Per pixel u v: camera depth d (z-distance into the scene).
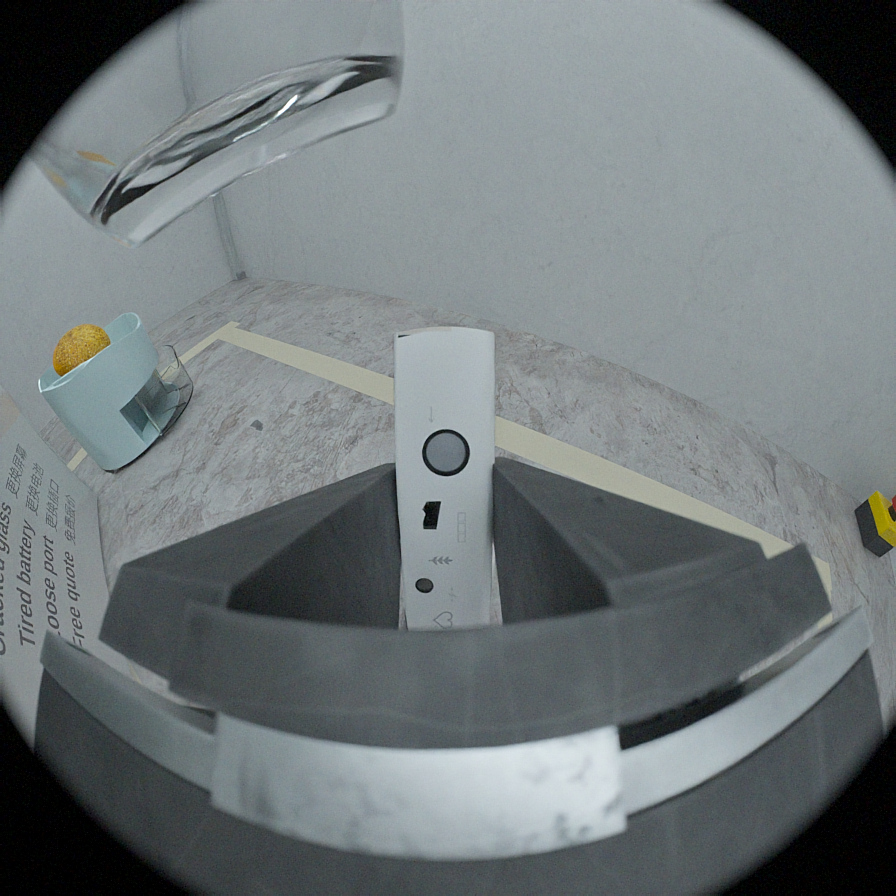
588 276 0.313
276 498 0.230
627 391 0.335
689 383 0.329
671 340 0.309
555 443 0.278
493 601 0.189
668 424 0.303
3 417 0.074
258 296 0.503
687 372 0.321
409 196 0.333
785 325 0.209
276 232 0.466
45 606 0.068
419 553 0.098
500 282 0.373
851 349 0.159
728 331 0.259
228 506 0.221
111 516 0.196
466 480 0.095
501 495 0.079
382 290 0.468
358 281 0.475
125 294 0.366
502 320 0.412
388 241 0.397
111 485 0.218
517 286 0.366
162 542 0.191
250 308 0.467
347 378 0.329
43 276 0.177
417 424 0.092
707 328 0.273
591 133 0.195
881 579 0.138
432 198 0.324
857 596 0.140
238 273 0.577
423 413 0.092
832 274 0.136
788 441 0.279
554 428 0.290
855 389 0.175
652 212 0.225
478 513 0.096
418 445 0.093
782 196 0.128
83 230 0.213
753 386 0.276
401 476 0.094
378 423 0.286
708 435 0.295
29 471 0.099
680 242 0.230
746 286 0.215
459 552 0.098
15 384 0.186
